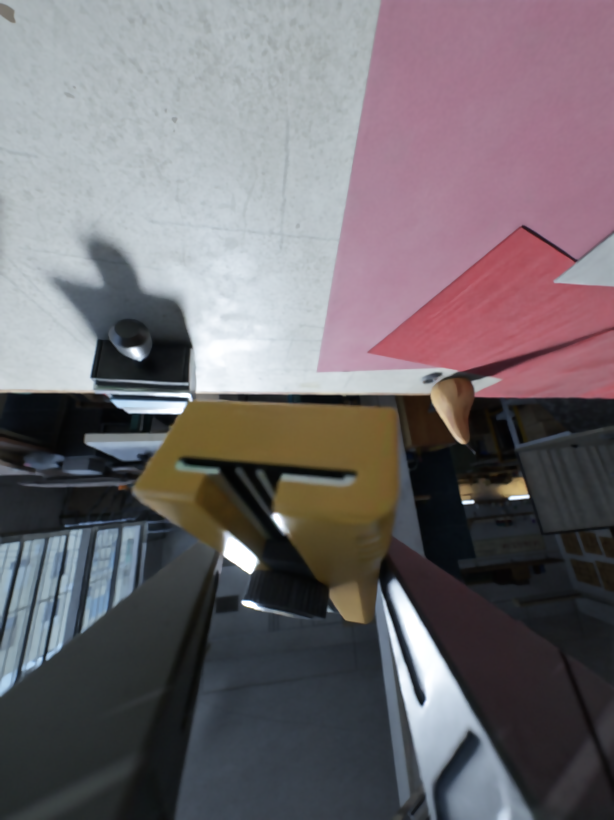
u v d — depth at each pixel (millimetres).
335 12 125
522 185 204
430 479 2674
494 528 6256
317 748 3093
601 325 401
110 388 319
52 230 207
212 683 4428
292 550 63
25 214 194
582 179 204
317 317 331
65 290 261
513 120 167
